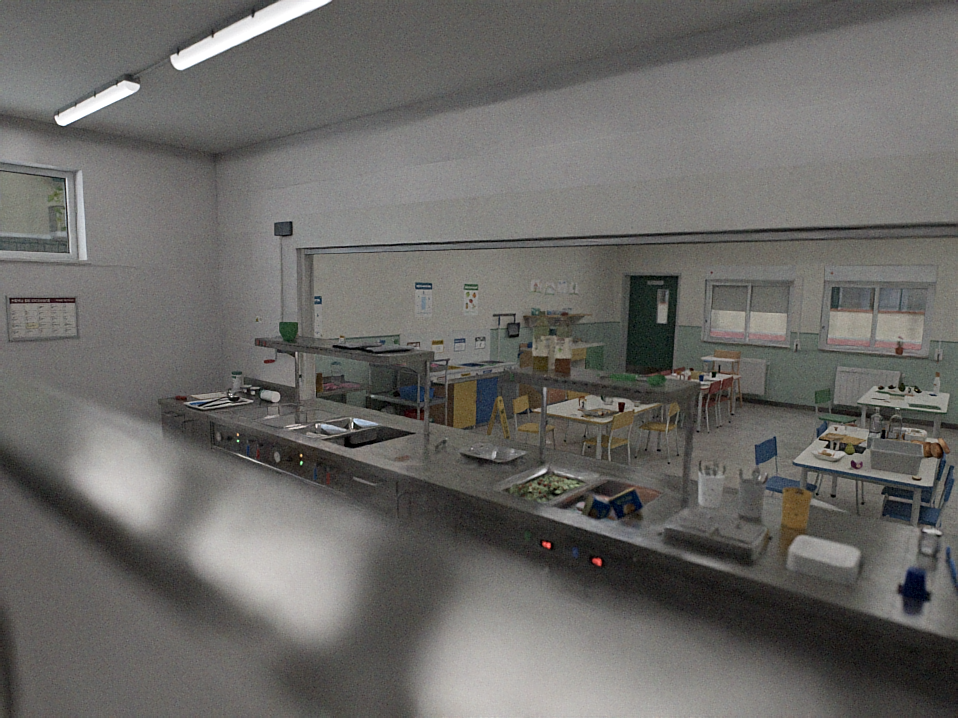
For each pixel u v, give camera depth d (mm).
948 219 2081
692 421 2685
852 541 2233
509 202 3259
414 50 2853
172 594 386
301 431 3843
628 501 2456
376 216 3937
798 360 9375
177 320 5115
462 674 268
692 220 2647
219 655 368
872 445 4143
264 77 3266
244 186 4978
